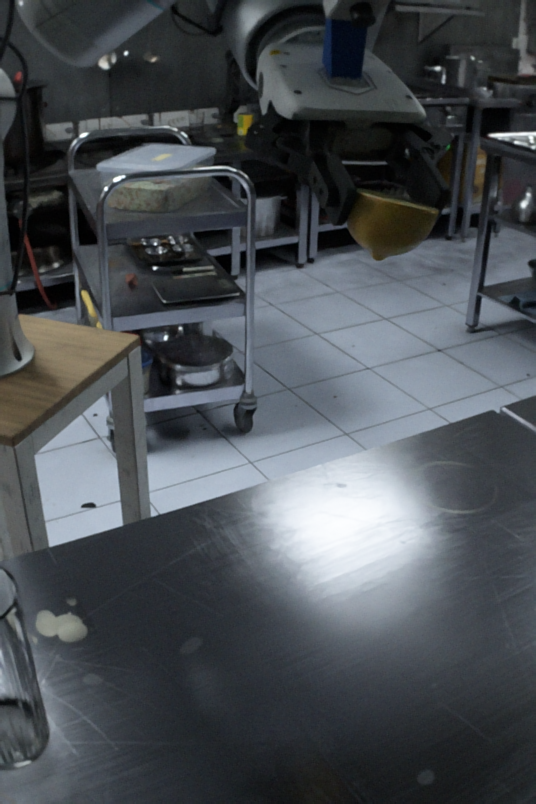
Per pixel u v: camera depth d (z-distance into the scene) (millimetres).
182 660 590
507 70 4622
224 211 2128
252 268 2208
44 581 661
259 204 3600
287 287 3594
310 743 524
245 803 480
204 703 554
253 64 616
